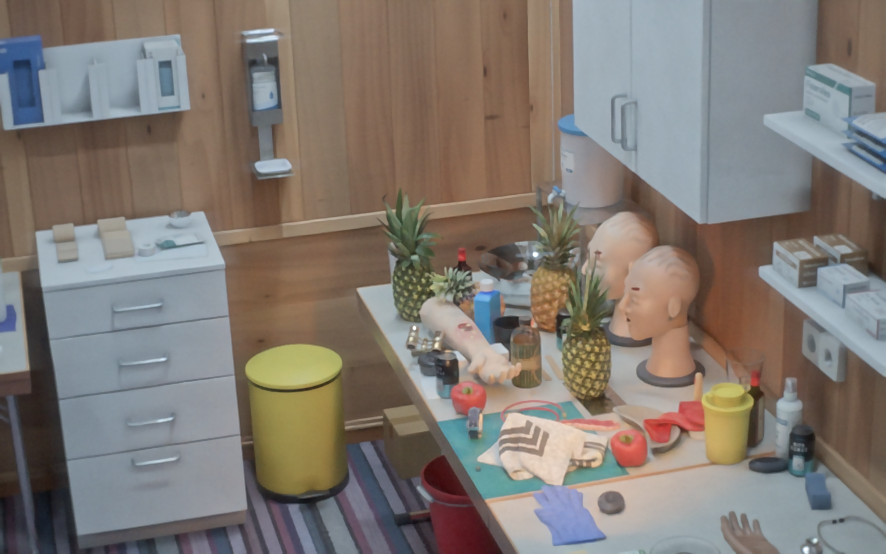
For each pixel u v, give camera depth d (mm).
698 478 3596
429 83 5092
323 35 4951
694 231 4224
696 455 3695
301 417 4968
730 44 3382
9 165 4832
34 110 4713
